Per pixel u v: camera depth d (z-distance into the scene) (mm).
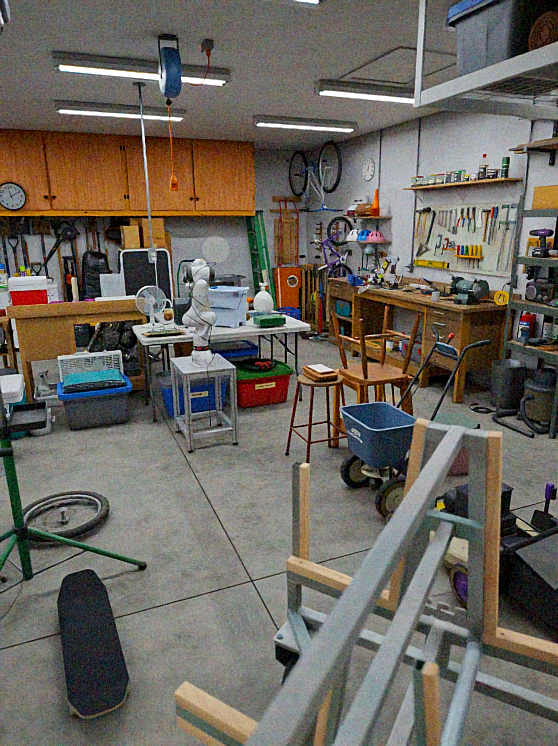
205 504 3171
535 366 4768
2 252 7193
